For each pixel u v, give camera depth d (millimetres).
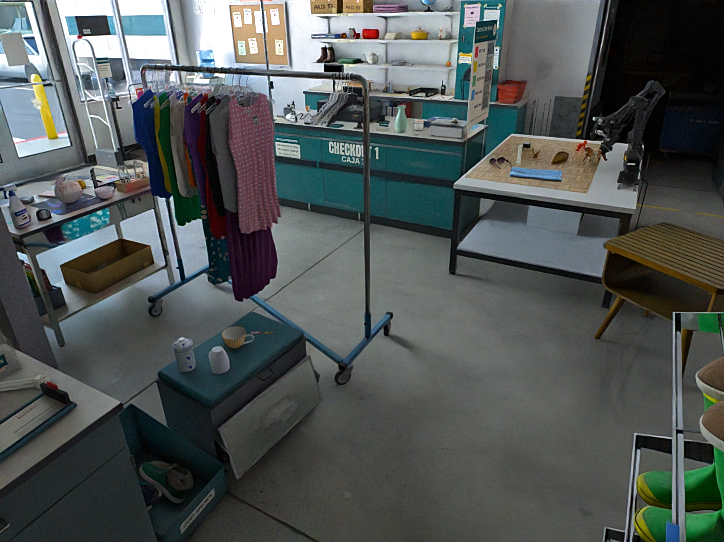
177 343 2181
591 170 3866
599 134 3867
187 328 3353
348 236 4666
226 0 7457
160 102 2815
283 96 7648
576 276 3493
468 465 2313
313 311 3516
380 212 4806
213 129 2581
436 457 2357
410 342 3171
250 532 2033
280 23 7152
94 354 3114
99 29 6861
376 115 5031
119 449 1551
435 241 4534
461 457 2354
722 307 2546
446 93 6390
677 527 515
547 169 3909
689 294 2901
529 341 3159
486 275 3944
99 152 6846
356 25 6629
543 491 2182
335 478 2261
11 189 2782
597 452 2367
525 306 3528
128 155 7365
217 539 2009
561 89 5742
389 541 1989
